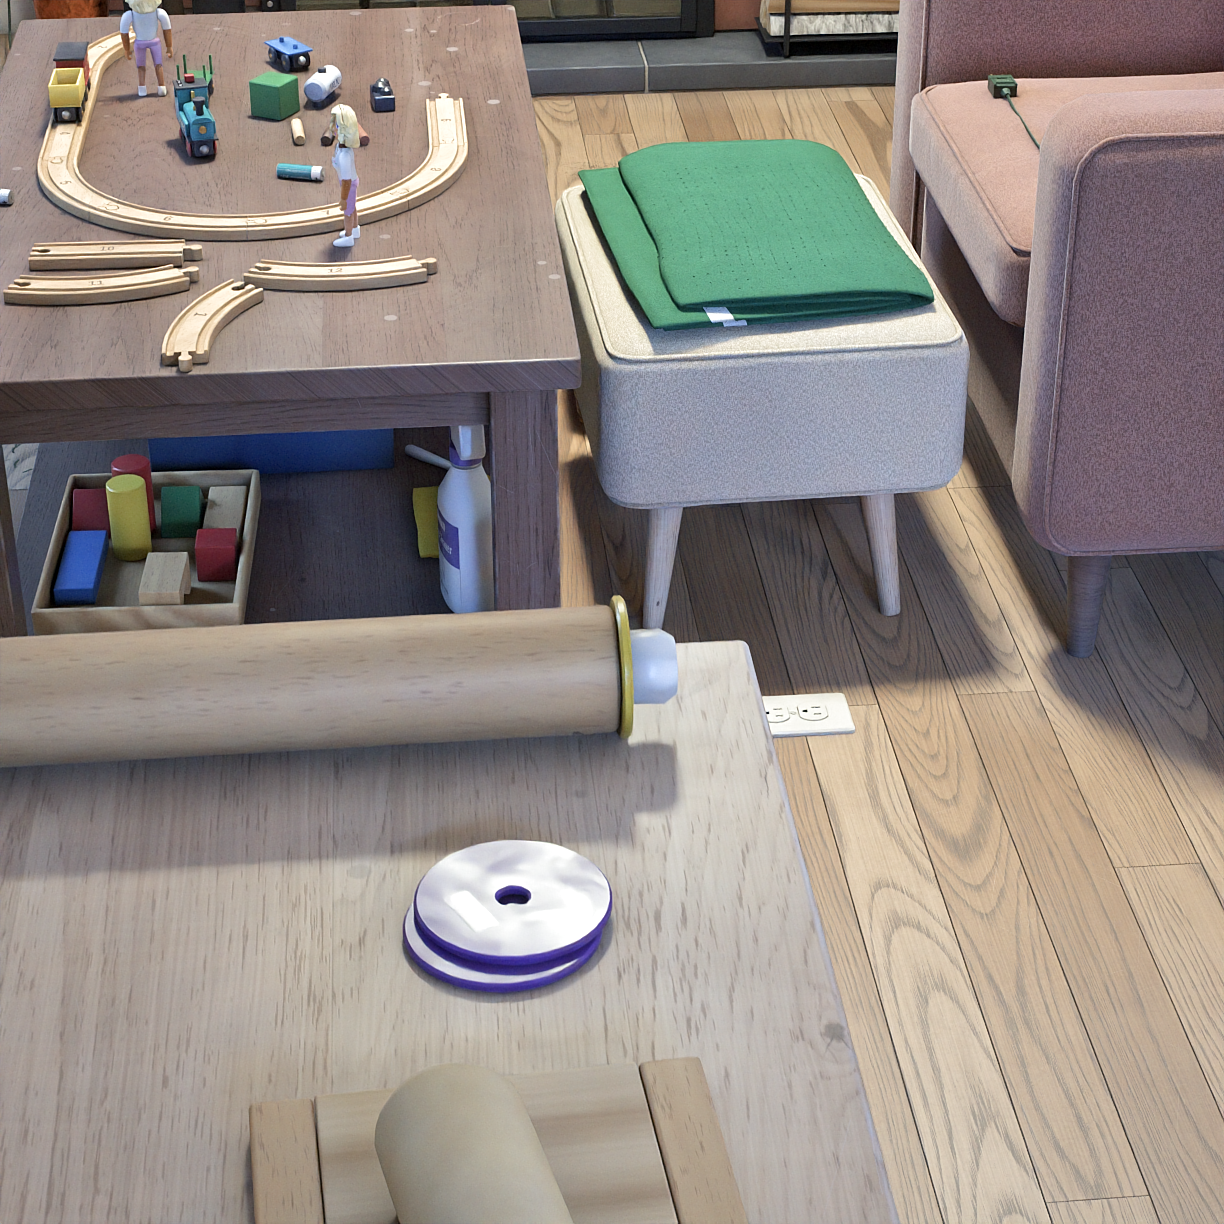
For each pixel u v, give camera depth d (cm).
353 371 221.7
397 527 263.7
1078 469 251.0
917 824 241.9
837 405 256.3
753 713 98.8
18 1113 78.9
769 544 289.6
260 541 261.2
